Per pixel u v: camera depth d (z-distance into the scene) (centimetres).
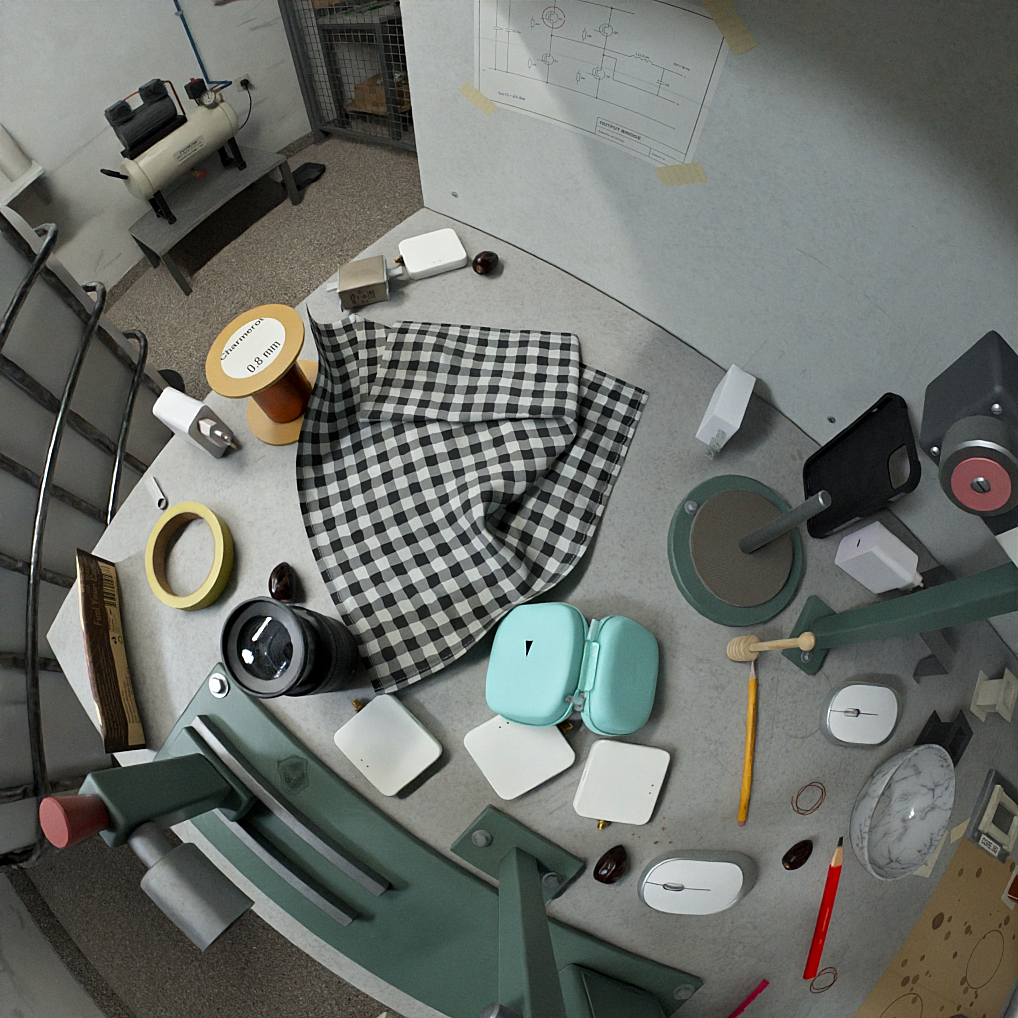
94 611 29.9
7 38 48.4
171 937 80.8
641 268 40.2
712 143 24.6
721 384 40.0
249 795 27.4
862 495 31.4
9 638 42.5
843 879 27.1
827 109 16.6
